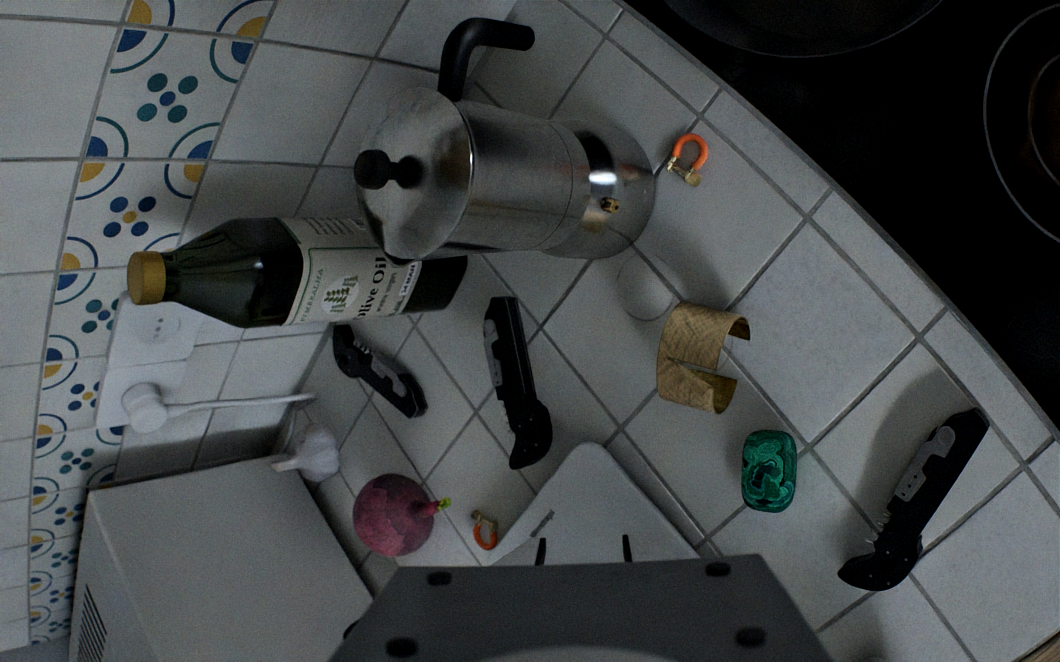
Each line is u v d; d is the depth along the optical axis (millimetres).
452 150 373
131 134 440
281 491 763
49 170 415
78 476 669
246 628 629
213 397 722
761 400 471
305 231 520
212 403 674
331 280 523
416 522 639
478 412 635
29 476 617
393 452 711
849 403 433
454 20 539
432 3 513
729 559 183
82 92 391
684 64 479
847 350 430
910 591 411
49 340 521
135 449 700
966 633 386
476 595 170
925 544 404
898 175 392
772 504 451
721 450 493
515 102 576
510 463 596
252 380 742
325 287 523
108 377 587
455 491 662
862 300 421
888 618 421
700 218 486
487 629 149
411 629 150
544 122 446
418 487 664
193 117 464
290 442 831
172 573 623
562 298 567
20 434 570
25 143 387
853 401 431
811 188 434
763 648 129
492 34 393
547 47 550
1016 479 365
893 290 407
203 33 421
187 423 725
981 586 380
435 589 174
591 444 540
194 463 793
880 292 414
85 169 435
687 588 166
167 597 603
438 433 668
